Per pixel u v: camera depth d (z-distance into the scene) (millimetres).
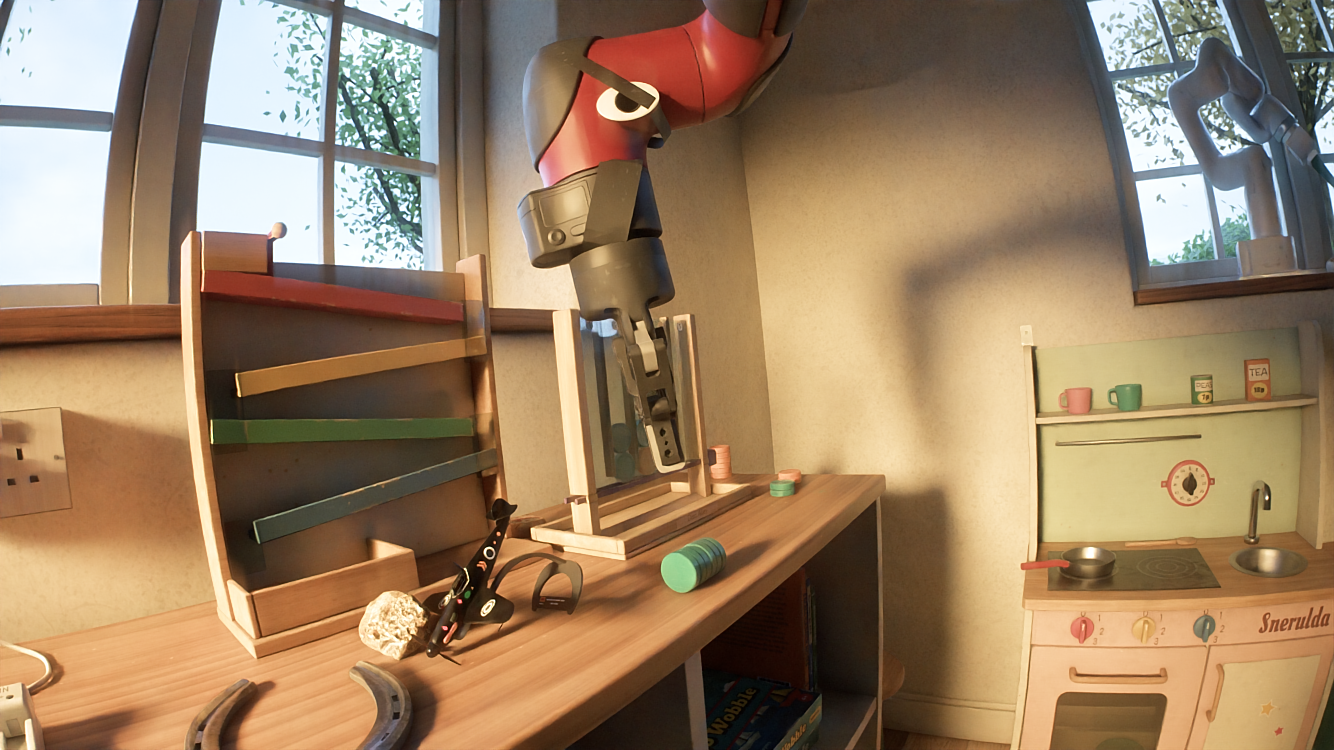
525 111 430
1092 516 987
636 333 412
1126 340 957
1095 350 975
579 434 578
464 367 606
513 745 251
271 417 435
